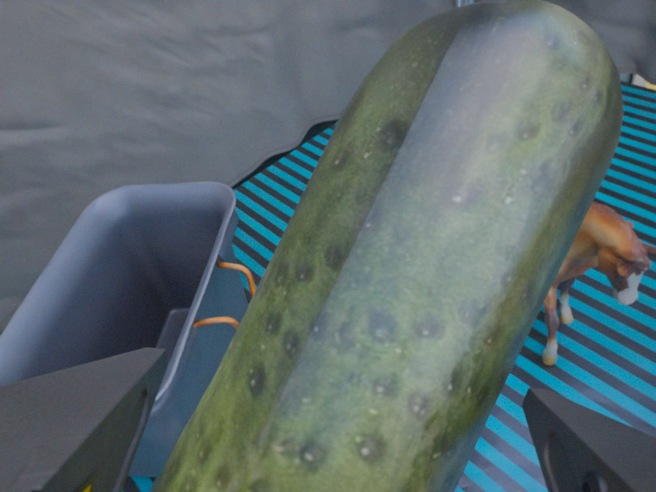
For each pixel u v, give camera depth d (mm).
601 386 427
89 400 85
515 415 422
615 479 81
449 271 92
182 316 543
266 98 667
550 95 92
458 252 92
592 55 95
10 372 364
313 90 725
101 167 568
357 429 91
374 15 716
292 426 94
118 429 87
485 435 415
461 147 94
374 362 92
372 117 104
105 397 87
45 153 526
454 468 97
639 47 693
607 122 96
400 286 93
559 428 99
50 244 564
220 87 619
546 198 93
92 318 436
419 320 91
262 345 102
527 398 114
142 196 471
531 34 95
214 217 467
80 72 523
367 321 93
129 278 486
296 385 96
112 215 472
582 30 98
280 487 92
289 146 719
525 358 454
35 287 403
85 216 457
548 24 96
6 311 576
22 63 478
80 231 447
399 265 93
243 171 691
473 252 91
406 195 95
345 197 101
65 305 412
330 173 106
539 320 478
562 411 103
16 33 466
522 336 100
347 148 105
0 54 465
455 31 100
